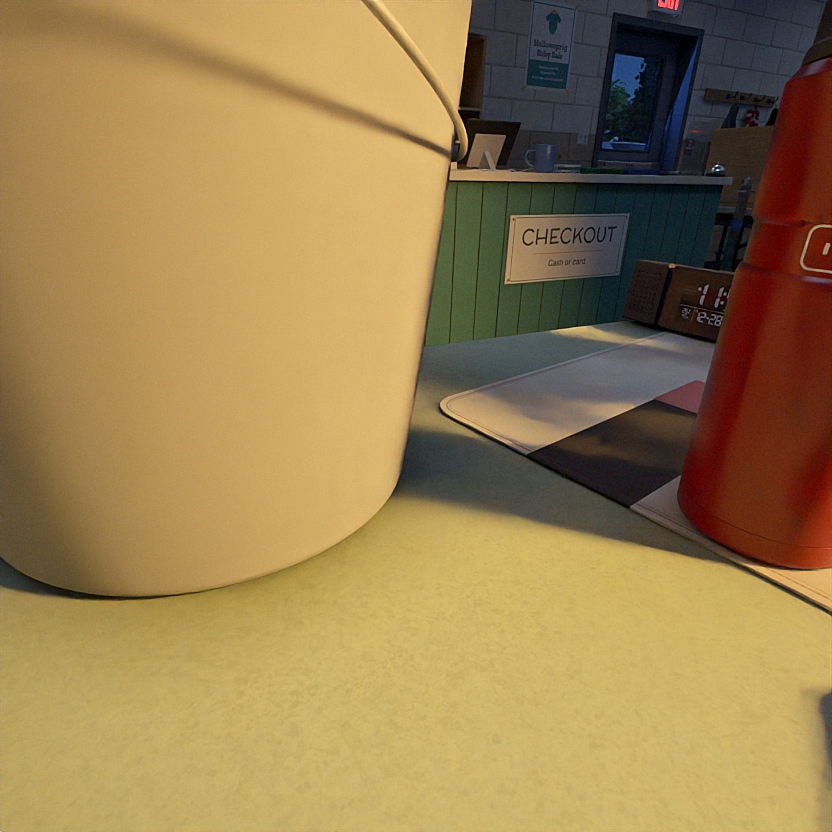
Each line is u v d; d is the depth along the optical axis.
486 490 0.294
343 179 0.162
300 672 0.185
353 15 0.144
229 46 0.129
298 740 0.163
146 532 0.191
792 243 0.200
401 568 0.235
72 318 0.147
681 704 0.177
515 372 0.471
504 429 0.360
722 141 3.445
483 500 0.285
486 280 2.084
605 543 0.254
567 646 0.198
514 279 2.137
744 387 0.224
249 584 0.224
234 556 0.208
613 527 0.265
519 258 2.109
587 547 0.251
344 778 0.153
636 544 0.253
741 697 0.180
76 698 0.174
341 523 0.236
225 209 0.145
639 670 0.189
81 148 0.128
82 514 0.184
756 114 5.120
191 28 0.124
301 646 0.195
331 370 0.191
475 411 0.387
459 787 0.152
